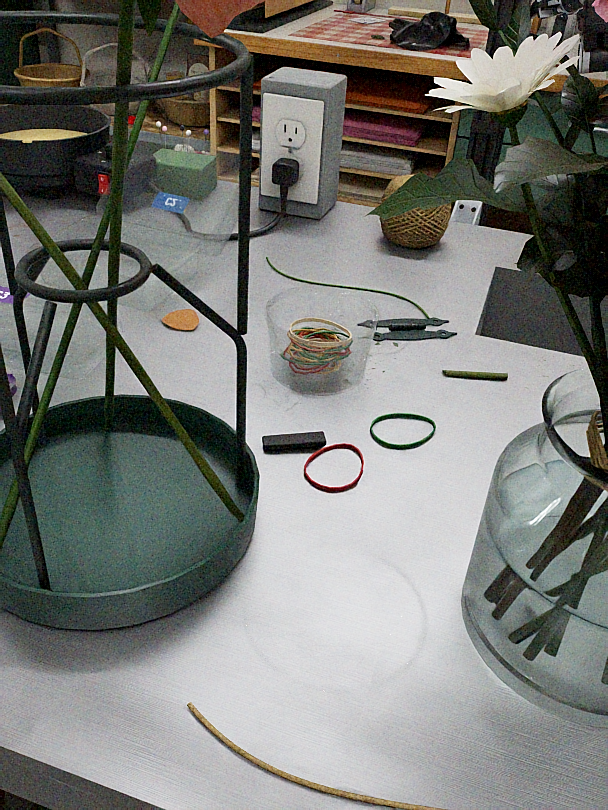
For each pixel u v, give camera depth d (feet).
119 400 1.718
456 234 2.892
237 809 1.084
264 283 2.455
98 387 1.921
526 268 1.089
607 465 1.107
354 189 7.167
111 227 1.107
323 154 2.772
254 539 1.520
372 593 1.424
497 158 5.695
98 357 2.035
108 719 1.185
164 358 2.051
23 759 1.140
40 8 9.352
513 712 1.237
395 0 8.055
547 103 6.045
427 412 1.917
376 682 1.268
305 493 1.641
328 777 1.130
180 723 1.187
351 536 1.543
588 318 2.669
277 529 1.547
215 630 1.334
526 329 2.765
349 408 1.911
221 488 1.452
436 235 2.711
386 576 1.461
